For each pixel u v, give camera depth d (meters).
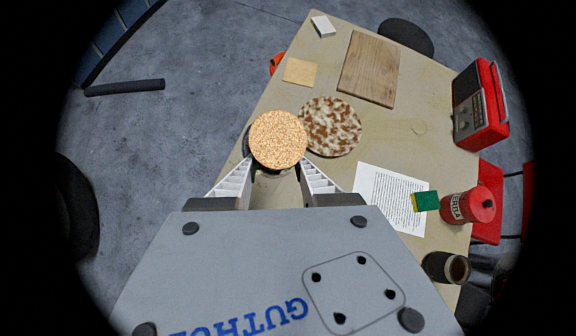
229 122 1.416
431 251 0.566
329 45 0.740
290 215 0.086
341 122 0.646
